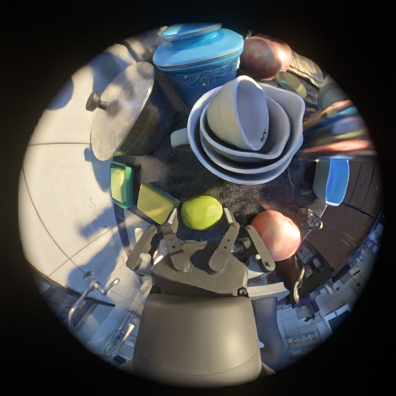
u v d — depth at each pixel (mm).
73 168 72
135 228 239
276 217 96
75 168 77
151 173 164
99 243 191
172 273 56
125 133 61
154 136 106
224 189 150
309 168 95
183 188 164
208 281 51
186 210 122
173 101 101
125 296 377
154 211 165
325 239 465
